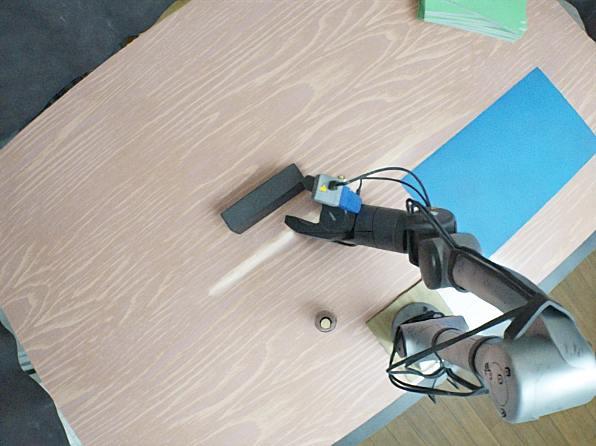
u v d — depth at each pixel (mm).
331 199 532
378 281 764
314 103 809
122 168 809
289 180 709
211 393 750
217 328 764
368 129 799
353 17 830
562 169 772
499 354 292
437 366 741
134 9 767
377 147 794
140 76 832
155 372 758
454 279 442
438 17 785
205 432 741
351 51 820
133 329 769
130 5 751
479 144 784
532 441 1524
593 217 761
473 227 766
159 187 801
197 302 771
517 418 269
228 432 740
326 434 733
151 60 836
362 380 743
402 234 564
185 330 766
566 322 287
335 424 735
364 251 771
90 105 829
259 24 835
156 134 814
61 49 734
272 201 706
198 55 832
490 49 811
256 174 796
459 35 817
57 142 823
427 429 1552
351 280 766
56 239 797
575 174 773
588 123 784
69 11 663
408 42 818
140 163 808
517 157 779
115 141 816
